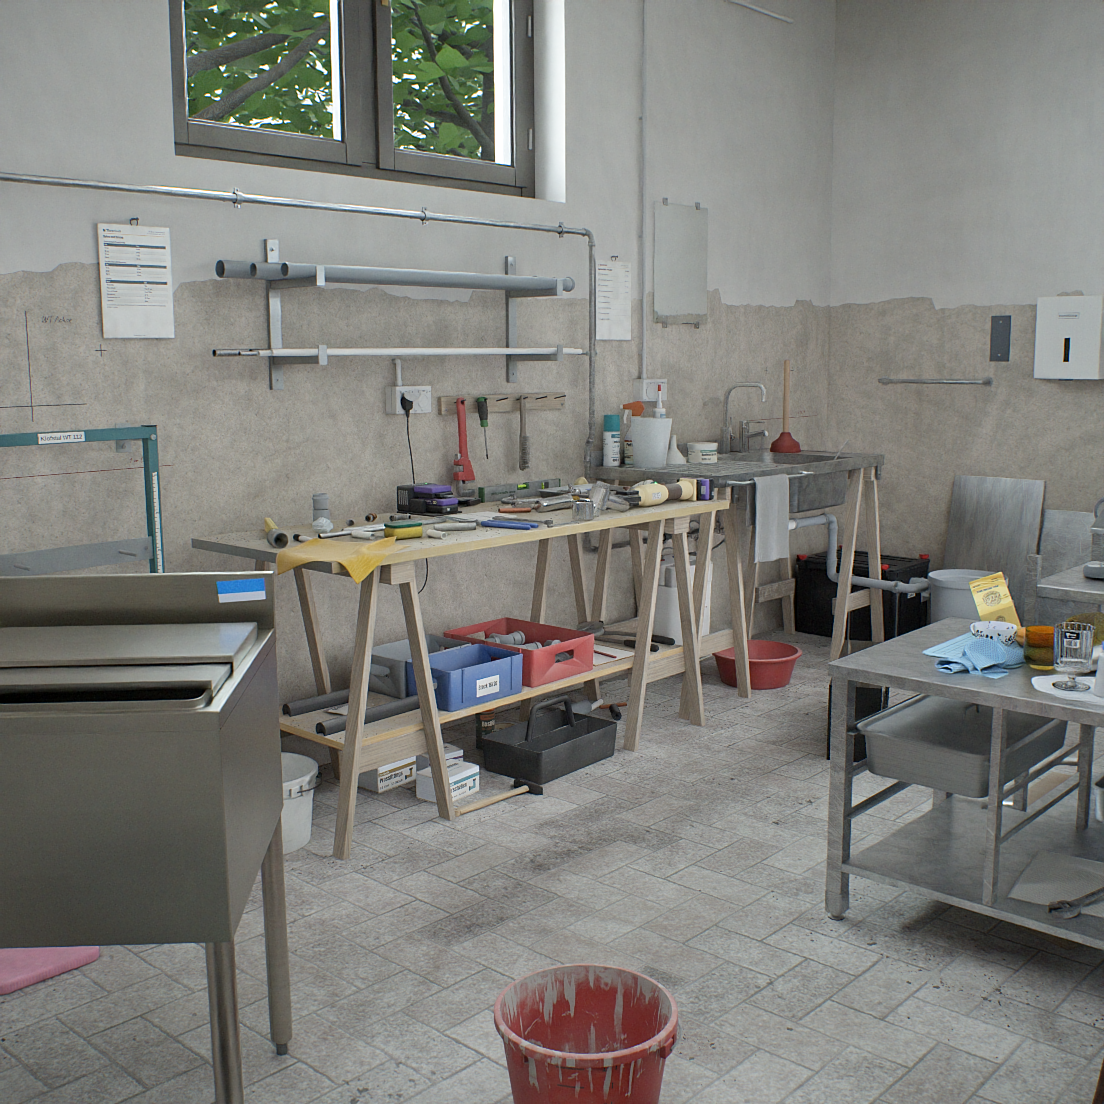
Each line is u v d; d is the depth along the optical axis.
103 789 1.677
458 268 4.167
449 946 2.731
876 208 5.709
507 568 4.490
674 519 4.040
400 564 3.195
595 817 3.496
